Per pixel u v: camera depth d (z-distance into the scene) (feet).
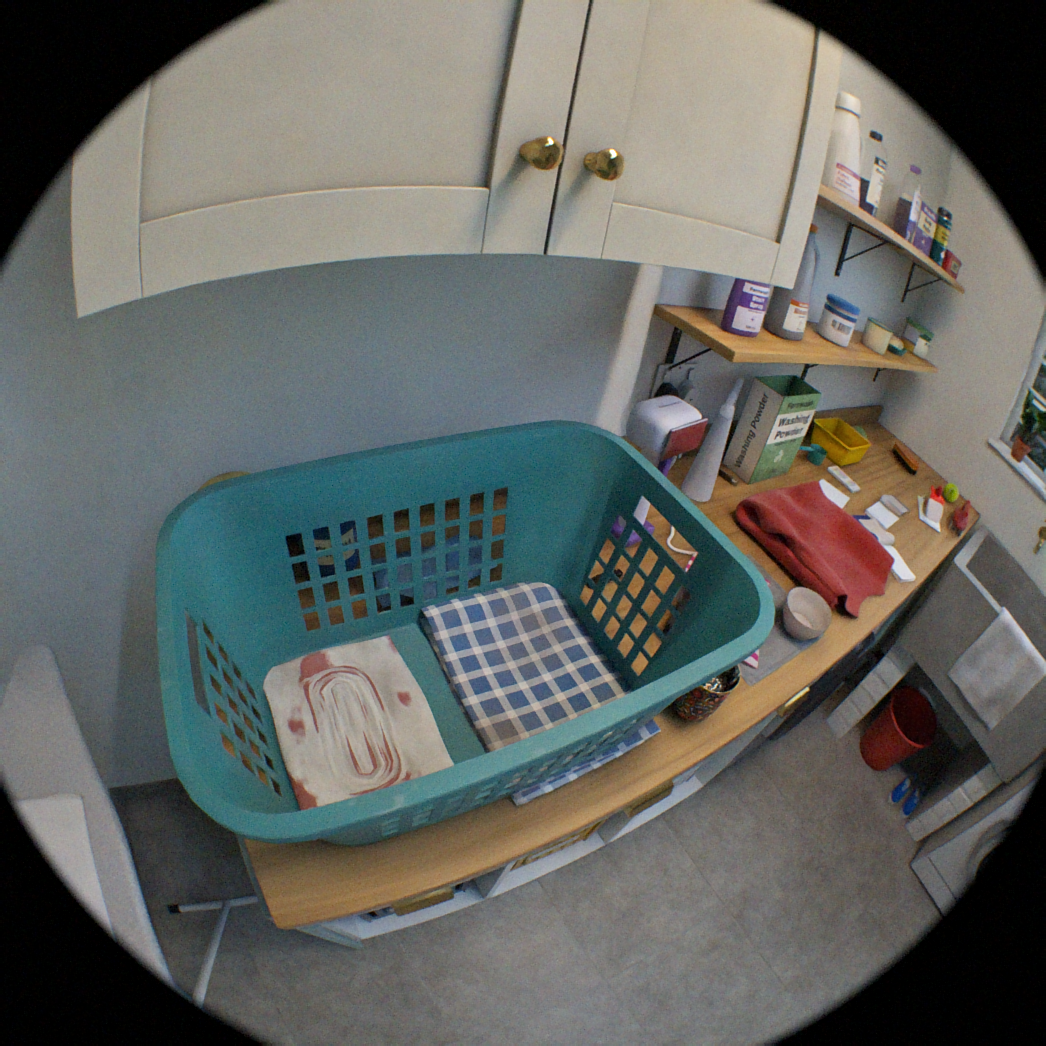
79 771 1.511
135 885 1.253
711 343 2.718
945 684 3.879
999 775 3.126
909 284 4.309
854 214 2.278
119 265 0.838
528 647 2.452
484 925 3.615
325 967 2.985
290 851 1.556
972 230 3.463
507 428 2.224
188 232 0.897
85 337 1.570
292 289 2.018
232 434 2.308
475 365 2.760
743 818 4.629
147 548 2.394
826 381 4.593
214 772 1.073
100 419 1.841
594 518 2.438
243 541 1.837
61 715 1.673
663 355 3.347
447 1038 2.624
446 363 2.669
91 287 0.822
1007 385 3.787
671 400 2.720
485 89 1.000
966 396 4.405
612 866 4.193
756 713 2.328
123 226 0.781
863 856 4.114
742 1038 2.533
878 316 4.366
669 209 1.495
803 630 2.613
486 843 1.742
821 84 1.237
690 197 1.491
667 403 2.682
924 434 5.131
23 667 1.754
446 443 2.079
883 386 5.411
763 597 1.666
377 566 2.214
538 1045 2.642
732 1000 2.943
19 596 1.986
